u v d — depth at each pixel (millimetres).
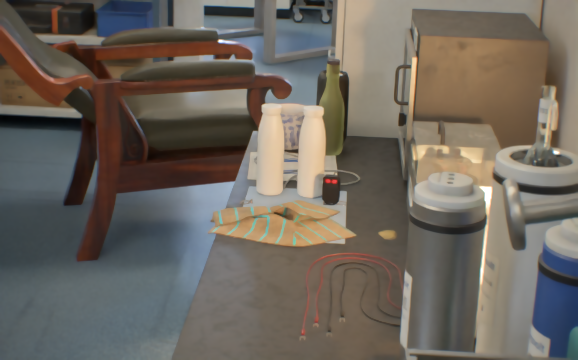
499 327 1403
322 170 2168
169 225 4203
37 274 3707
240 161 3883
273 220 1976
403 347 1353
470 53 2181
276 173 2167
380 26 2576
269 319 1637
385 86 2622
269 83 3825
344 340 1578
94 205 3775
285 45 7748
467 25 2302
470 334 1330
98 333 3297
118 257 3877
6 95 5399
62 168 4842
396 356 1536
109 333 3299
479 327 1447
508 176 1348
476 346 1463
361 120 2653
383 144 2571
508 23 2344
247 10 8840
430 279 1293
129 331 3317
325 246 1931
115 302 3513
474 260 1292
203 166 3847
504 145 2238
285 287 1753
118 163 3752
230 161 3871
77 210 4328
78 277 3695
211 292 1724
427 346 1321
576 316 1142
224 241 1937
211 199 4512
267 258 1868
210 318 1633
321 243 1944
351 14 2571
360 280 1791
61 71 3722
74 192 4367
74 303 3495
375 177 2325
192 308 1664
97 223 3800
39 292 3567
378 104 2638
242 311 1660
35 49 3697
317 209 2105
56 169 4825
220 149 3995
